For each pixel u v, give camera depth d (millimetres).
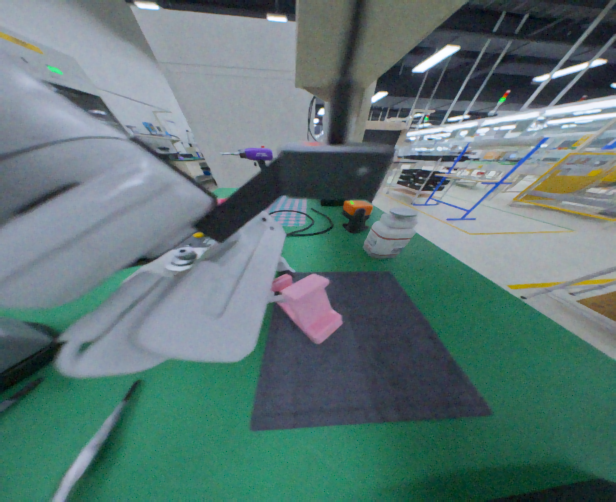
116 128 1949
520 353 151
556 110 2621
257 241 163
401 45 311
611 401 123
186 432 105
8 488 87
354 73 423
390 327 171
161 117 3332
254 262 142
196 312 85
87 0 2200
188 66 1136
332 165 53
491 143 1789
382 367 139
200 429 106
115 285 217
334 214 487
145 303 79
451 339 162
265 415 112
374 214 494
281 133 1506
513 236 1790
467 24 4049
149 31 1010
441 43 4504
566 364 144
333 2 226
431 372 136
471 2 2608
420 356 147
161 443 101
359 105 564
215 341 87
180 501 84
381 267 263
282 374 133
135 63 2839
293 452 99
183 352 74
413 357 146
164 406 116
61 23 1927
